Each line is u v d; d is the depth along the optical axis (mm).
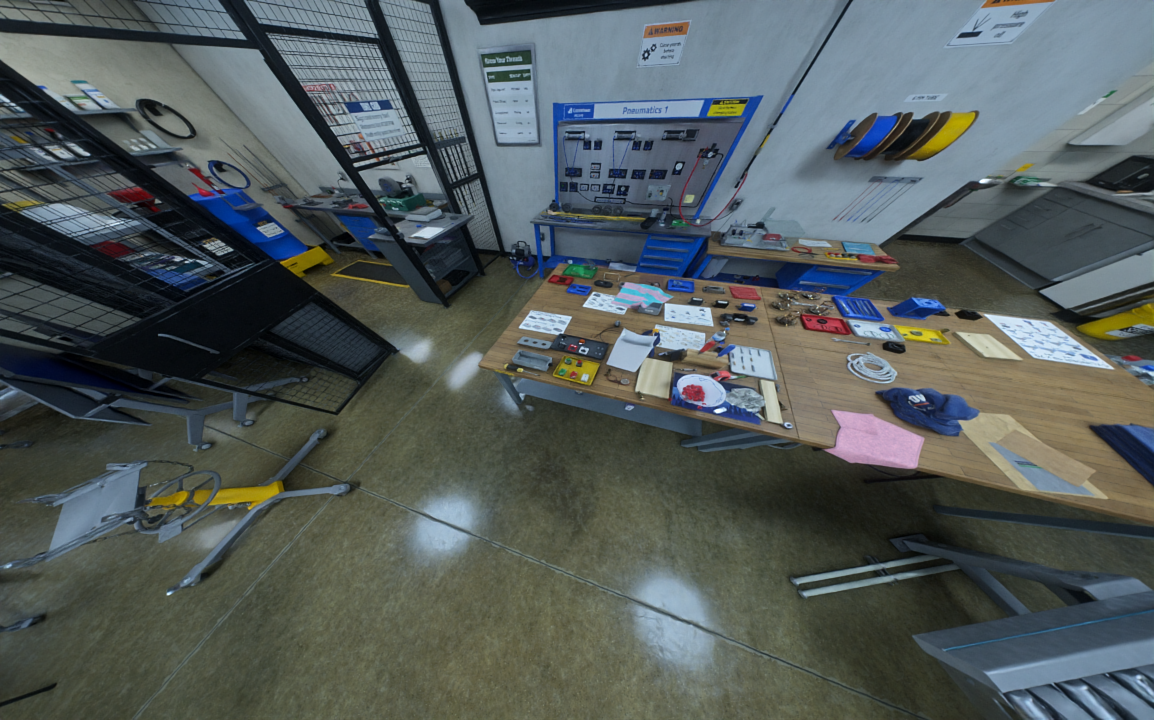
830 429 950
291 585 1297
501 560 1337
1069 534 1330
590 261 3189
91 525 932
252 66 2408
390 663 1108
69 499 994
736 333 1325
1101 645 659
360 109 1527
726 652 1096
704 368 1172
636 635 1139
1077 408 974
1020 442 891
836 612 1166
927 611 1159
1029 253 2865
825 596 1203
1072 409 972
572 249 3310
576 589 1250
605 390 1106
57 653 1162
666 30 1564
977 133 1586
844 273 2136
